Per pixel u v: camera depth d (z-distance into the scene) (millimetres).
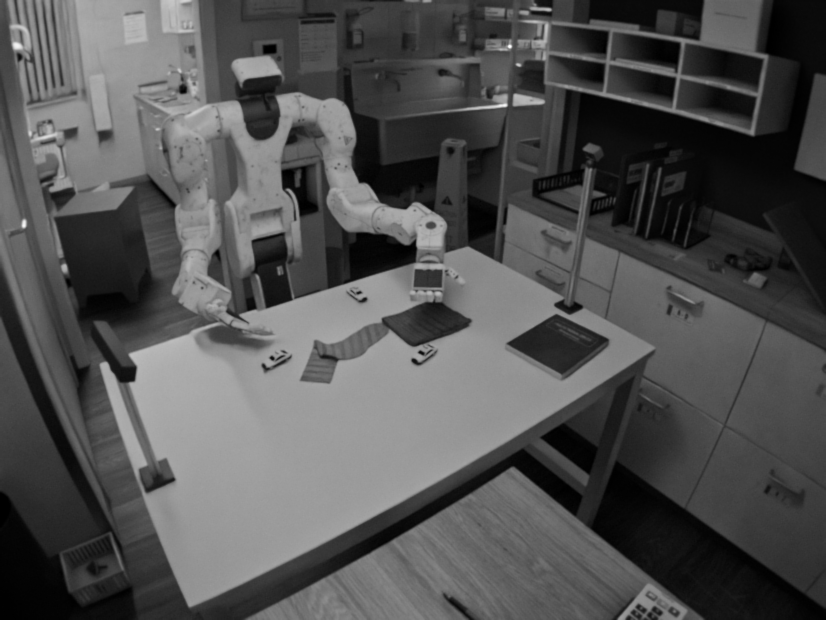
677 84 1392
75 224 2677
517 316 1463
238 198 1605
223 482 938
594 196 1934
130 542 1615
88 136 4515
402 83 3584
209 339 1337
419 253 1386
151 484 904
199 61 2243
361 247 3683
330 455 1011
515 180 4065
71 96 4238
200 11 2093
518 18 2199
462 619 751
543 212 1821
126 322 2805
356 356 1287
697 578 1535
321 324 1410
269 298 1752
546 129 2120
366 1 3200
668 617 691
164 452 992
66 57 4166
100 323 829
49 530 1400
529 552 857
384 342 1344
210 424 1069
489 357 1298
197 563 785
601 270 1706
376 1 3241
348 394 1169
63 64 3995
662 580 1542
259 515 879
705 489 1584
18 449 1251
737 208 1666
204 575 767
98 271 2844
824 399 1191
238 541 829
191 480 936
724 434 1481
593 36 1816
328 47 2547
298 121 1533
